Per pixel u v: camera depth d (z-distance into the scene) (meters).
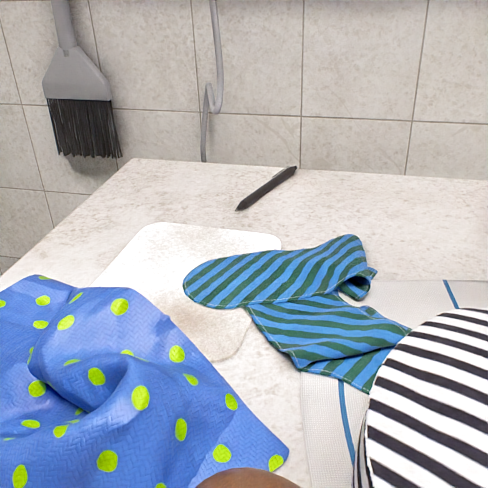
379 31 0.637
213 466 0.296
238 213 0.584
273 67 0.691
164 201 0.617
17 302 0.431
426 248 0.507
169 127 0.774
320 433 0.325
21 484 0.264
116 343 0.335
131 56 0.731
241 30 0.677
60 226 0.572
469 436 0.205
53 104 0.766
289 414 0.340
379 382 0.241
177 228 0.553
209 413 0.311
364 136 0.709
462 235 0.526
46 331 0.341
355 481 0.230
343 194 0.616
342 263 0.454
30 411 0.343
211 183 0.656
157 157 0.805
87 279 0.482
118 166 0.831
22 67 0.782
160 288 0.460
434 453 0.205
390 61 0.652
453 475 0.198
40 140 0.842
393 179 0.647
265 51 0.683
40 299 0.438
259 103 0.721
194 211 0.592
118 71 0.748
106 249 0.527
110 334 0.336
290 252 0.501
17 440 0.280
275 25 0.663
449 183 0.632
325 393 0.352
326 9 0.639
